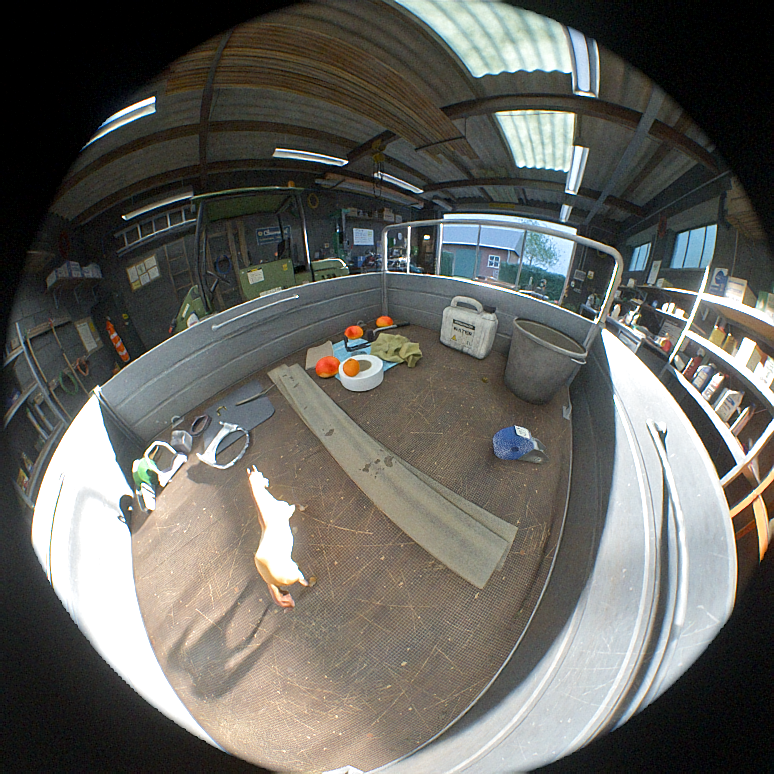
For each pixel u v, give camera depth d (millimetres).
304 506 303
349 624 140
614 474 175
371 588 195
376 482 320
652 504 69
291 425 472
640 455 130
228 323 492
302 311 774
